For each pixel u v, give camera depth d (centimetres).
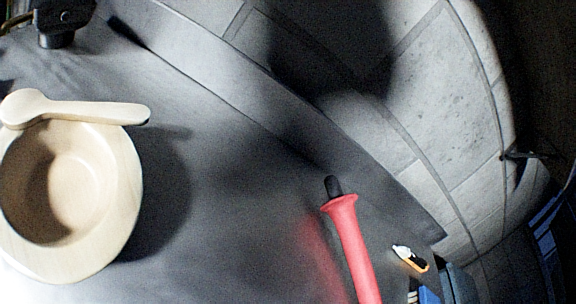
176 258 10.3
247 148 22.5
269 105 25.4
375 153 32.4
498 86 19.3
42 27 7.5
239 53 22.1
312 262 16.7
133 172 9.5
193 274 10.3
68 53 12.6
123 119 10.3
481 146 27.1
